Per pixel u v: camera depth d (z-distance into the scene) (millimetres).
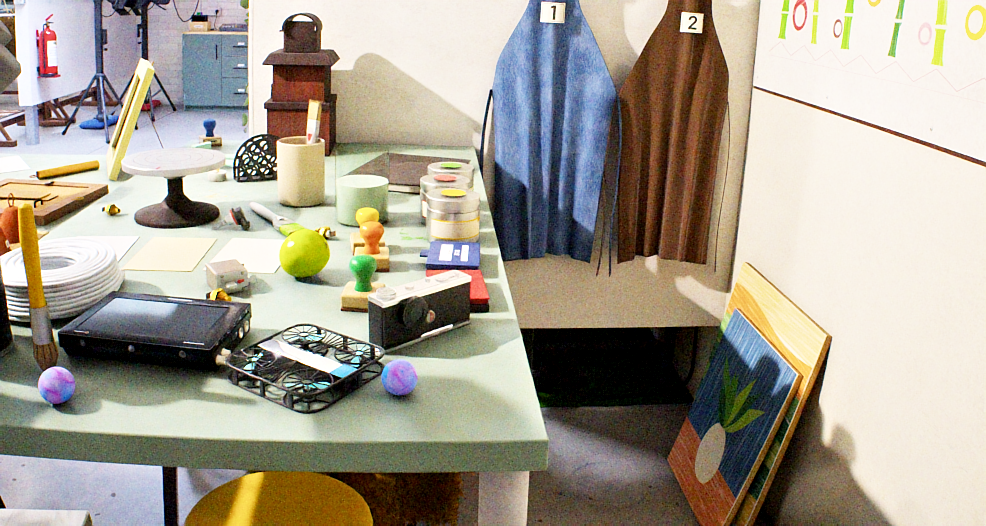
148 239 1130
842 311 1620
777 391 1744
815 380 1724
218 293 915
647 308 2261
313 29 1737
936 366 1281
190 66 7355
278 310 923
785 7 1908
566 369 2629
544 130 2016
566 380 2560
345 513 1143
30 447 613
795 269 1852
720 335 2155
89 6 6382
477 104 2026
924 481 1285
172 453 637
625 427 2337
